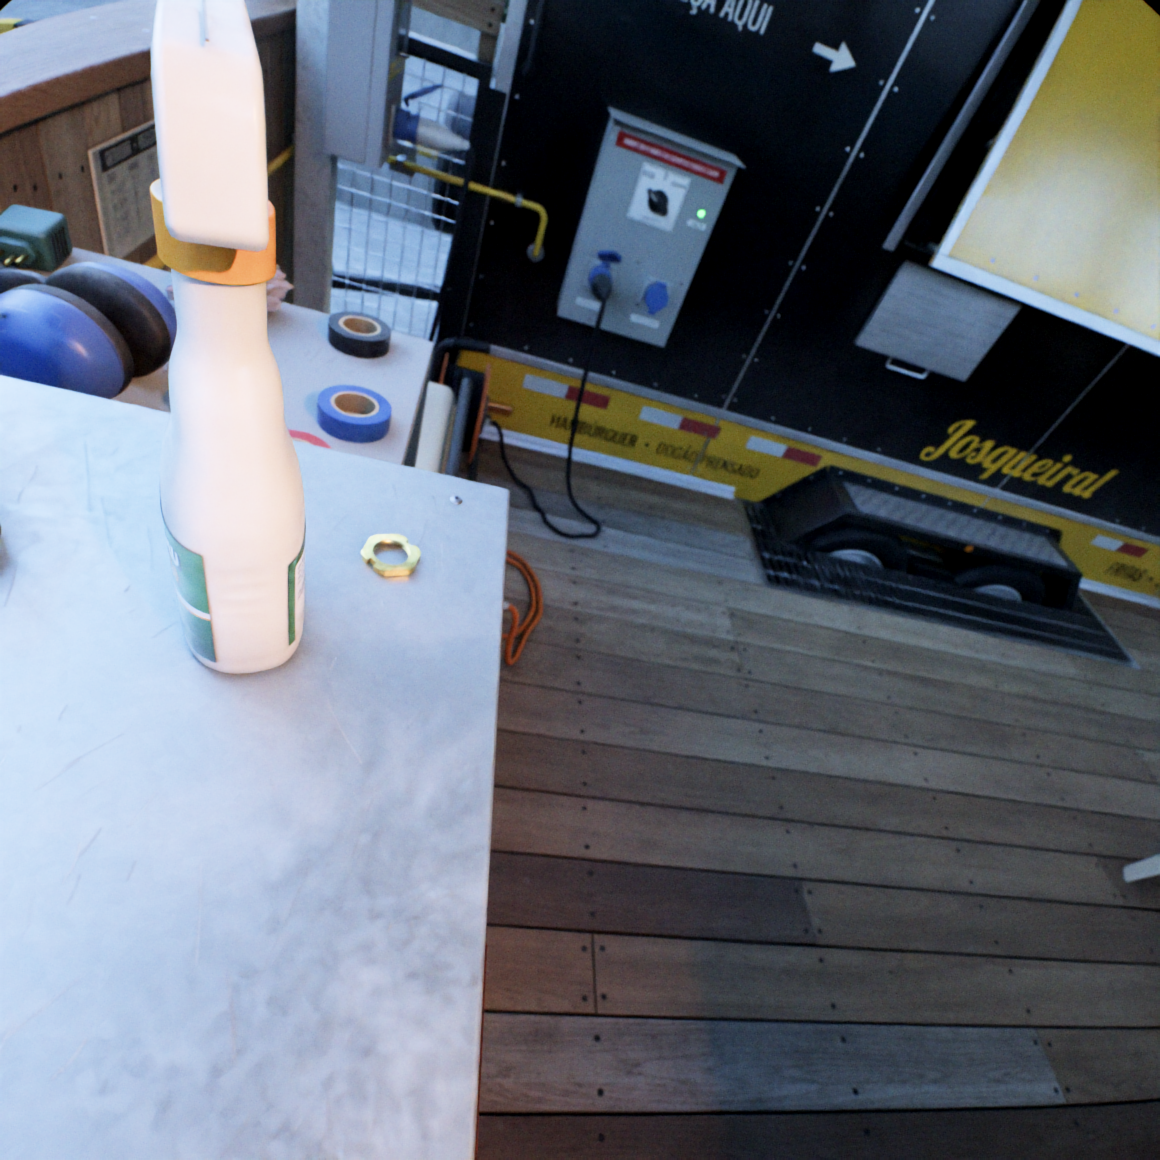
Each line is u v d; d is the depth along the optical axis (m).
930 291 1.984
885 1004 1.321
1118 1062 1.384
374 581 0.352
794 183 1.785
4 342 0.428
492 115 1.644
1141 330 1.909
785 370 2.183
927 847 1.635
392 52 1.298
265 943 0.224
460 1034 0.223
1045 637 2.542
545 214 1.791
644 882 1.346
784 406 2.280
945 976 1.404
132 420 0.380
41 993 0.196
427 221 4.782
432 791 0.281
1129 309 1.869
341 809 0.263
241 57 0.152
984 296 1.999
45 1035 0.190
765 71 1.604
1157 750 2.241
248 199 0.162
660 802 1.490
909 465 2.460
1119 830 1.897
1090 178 1.656
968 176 3.527
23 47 0.724
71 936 0.208
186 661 0.286
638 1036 1.145
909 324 2.056
